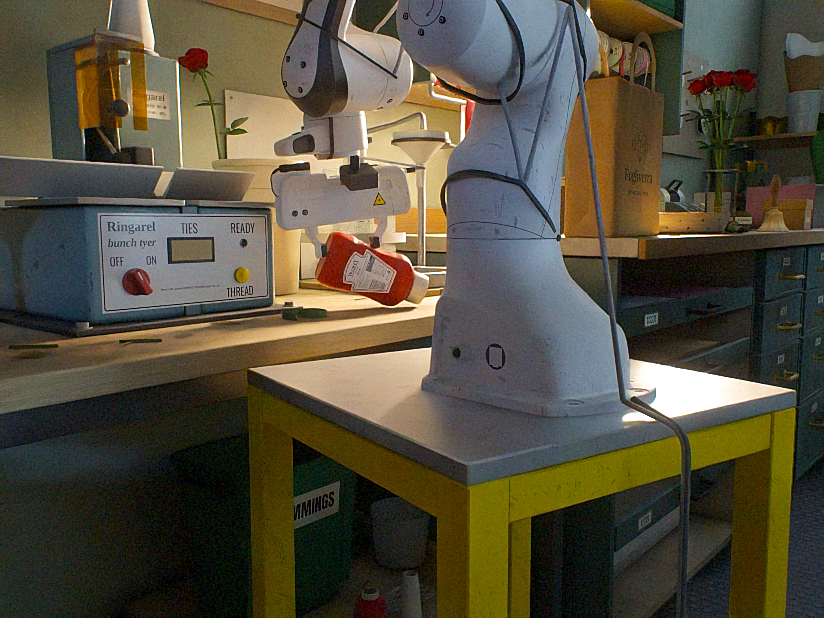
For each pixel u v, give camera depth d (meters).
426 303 1.210
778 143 3.641
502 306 0.660
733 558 0.723
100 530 1.401
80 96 1.067
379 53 0.945
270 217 1.079
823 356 2.564
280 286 1.339
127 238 0.917
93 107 1.144
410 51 0.643
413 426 0.574
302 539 1.328
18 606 1.301
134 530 1.454
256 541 0.812
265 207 1.067
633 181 1.508
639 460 0.583
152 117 1.151
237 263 1.041
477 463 0.490
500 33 0.620
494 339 0.663
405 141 1.361
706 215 1.721
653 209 1.612
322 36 0.881
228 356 0.800
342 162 1.786
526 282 0.668
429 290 1.318
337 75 0.895
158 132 1.160
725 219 1.757
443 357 0.712
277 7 1.607
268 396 0.763
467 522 0.491
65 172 0.906
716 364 1.820
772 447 0.683
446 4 0.601
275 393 0.743
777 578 0.707
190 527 1.334
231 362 0.804
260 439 0.784
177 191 1.038
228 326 0.947
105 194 0.968
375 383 0.727
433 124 2.039
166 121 1.169
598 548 1.462
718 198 2.137
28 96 1.249
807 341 2.387
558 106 0.704
